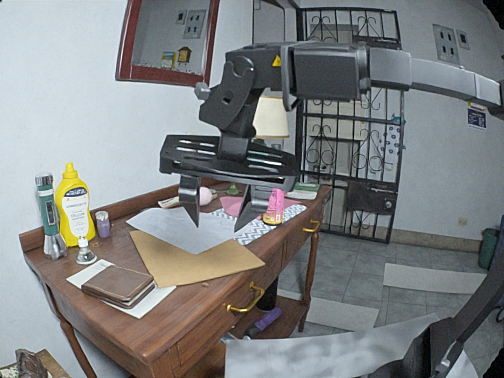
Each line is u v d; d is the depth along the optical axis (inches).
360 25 72.89
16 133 18.74
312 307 57.56
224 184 48.46
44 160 22.30
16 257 19.59
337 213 97.88
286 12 82.67
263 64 8.66
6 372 12.01
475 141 62.89
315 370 15.26
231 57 8.96
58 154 23.75
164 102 36.48
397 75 6.91
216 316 19.85
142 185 35.28
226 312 21.21
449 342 7.30
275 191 28.89
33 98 19.69
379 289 57.49
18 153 19.34
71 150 25.15
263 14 89.35
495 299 6.15
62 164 24.37
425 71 6.53
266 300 50.73
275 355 16.99
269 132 42.55
